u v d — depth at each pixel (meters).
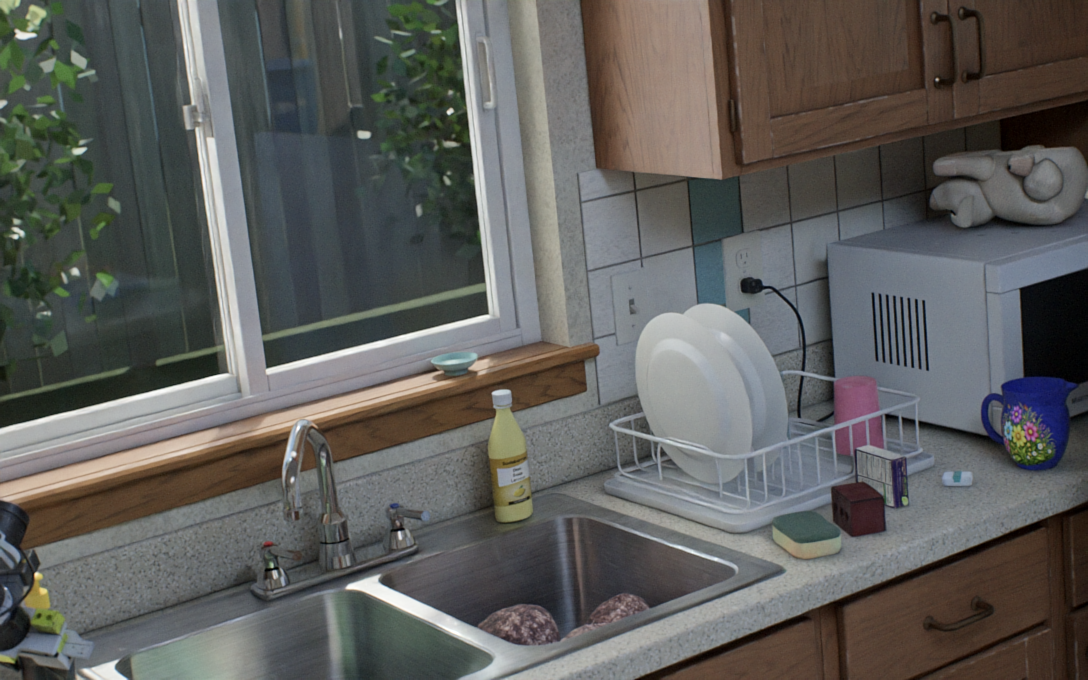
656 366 2.830
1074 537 2.827
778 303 3.242
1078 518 2.827
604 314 3.032
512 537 2.809
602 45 2.912
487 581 2.789
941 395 3.044
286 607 2.605
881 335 3.127
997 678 2.766
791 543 2.578
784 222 3.228
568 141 2.959
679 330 2.781
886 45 2.875
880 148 3.336
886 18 2.868
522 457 2.833
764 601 2.441
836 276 3.187
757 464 2.843
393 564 2.714
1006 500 2.717
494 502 2.841
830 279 3.200
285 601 2.611
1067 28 3.102
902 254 3.051
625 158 2.923
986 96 3.010
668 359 2.800
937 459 2.934
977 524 2.656
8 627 2.204
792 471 2.938
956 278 2.965
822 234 3.281
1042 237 3.055
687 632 2.372
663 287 3.094
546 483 2.989
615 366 3.057
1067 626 2.867
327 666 2.646
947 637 2.693
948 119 2.968
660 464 2.887
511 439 2.819
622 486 2.952
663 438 2.864
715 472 2.816
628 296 3.048
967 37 2.969
